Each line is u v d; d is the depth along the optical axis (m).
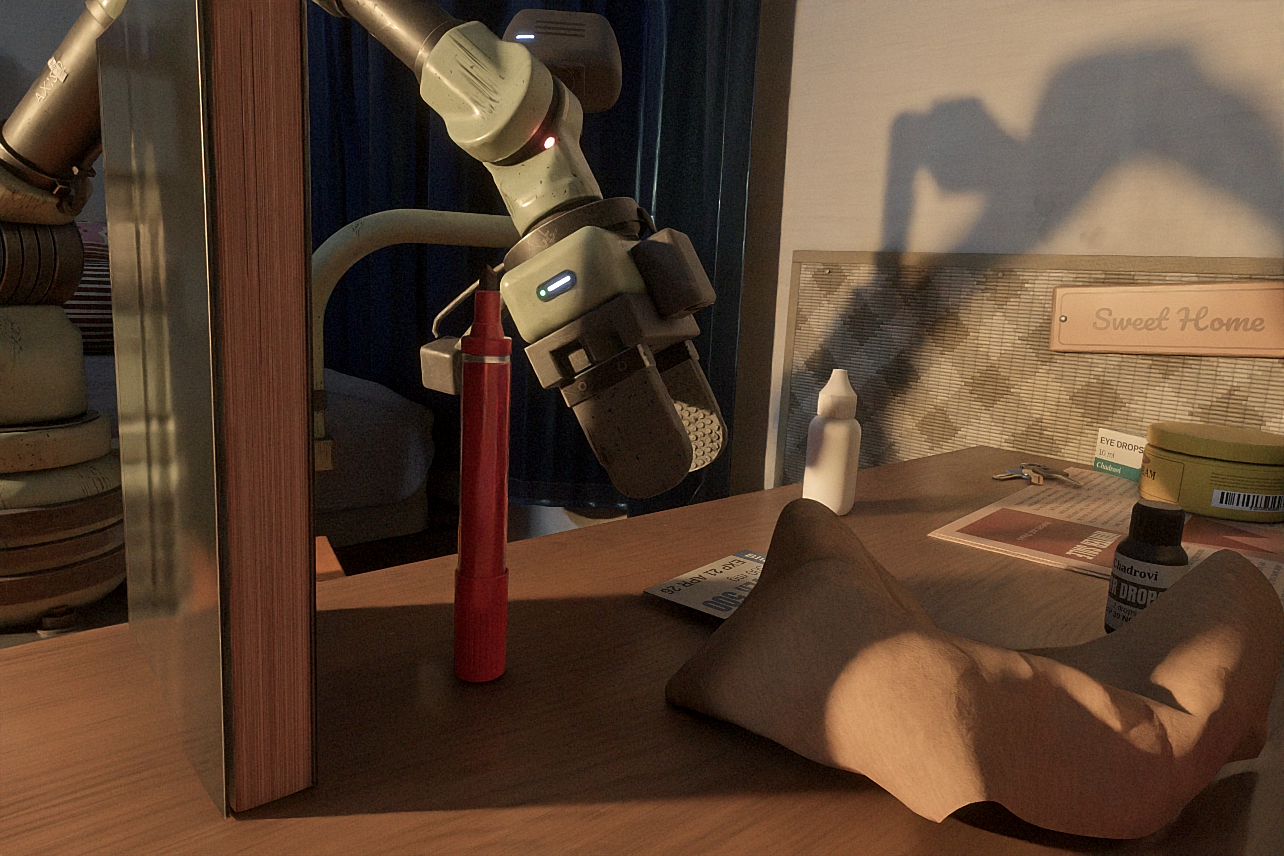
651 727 0.275
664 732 0.273
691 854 0.216
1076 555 0.480
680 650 0.333
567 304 0.359
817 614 0.261
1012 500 0.600
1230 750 0.241
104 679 0.288
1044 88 0.797
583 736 0.268
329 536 1.226
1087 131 0.774
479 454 0.283
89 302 1.469
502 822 0.225
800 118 0.995
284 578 0.220
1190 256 0.718
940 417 0.891
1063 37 0.782
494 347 0.278
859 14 0.930
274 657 0.221
